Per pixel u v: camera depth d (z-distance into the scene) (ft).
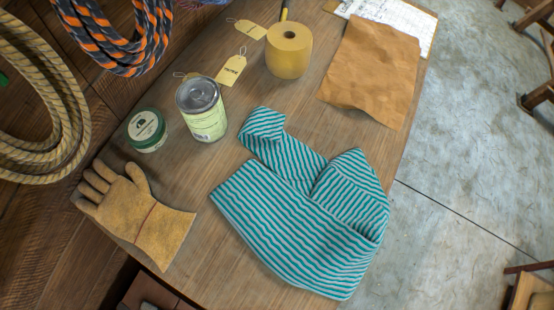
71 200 1.588
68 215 1.655
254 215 1.502
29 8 0.827
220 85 1.928
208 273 1.439
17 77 0.938
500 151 4.618
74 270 1.900
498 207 4.146
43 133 1.230
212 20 2.235
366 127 1.798
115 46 0.902
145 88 1.911
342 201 1.545
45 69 0.699
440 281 3.703
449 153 4.597
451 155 4.580
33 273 1.433
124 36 1.484
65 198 1.575
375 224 1.388
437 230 4.042
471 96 5.152
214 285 1.413
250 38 2.121
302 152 1.708
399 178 4.413
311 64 2.010
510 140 4.726
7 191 1.095
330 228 1.406
